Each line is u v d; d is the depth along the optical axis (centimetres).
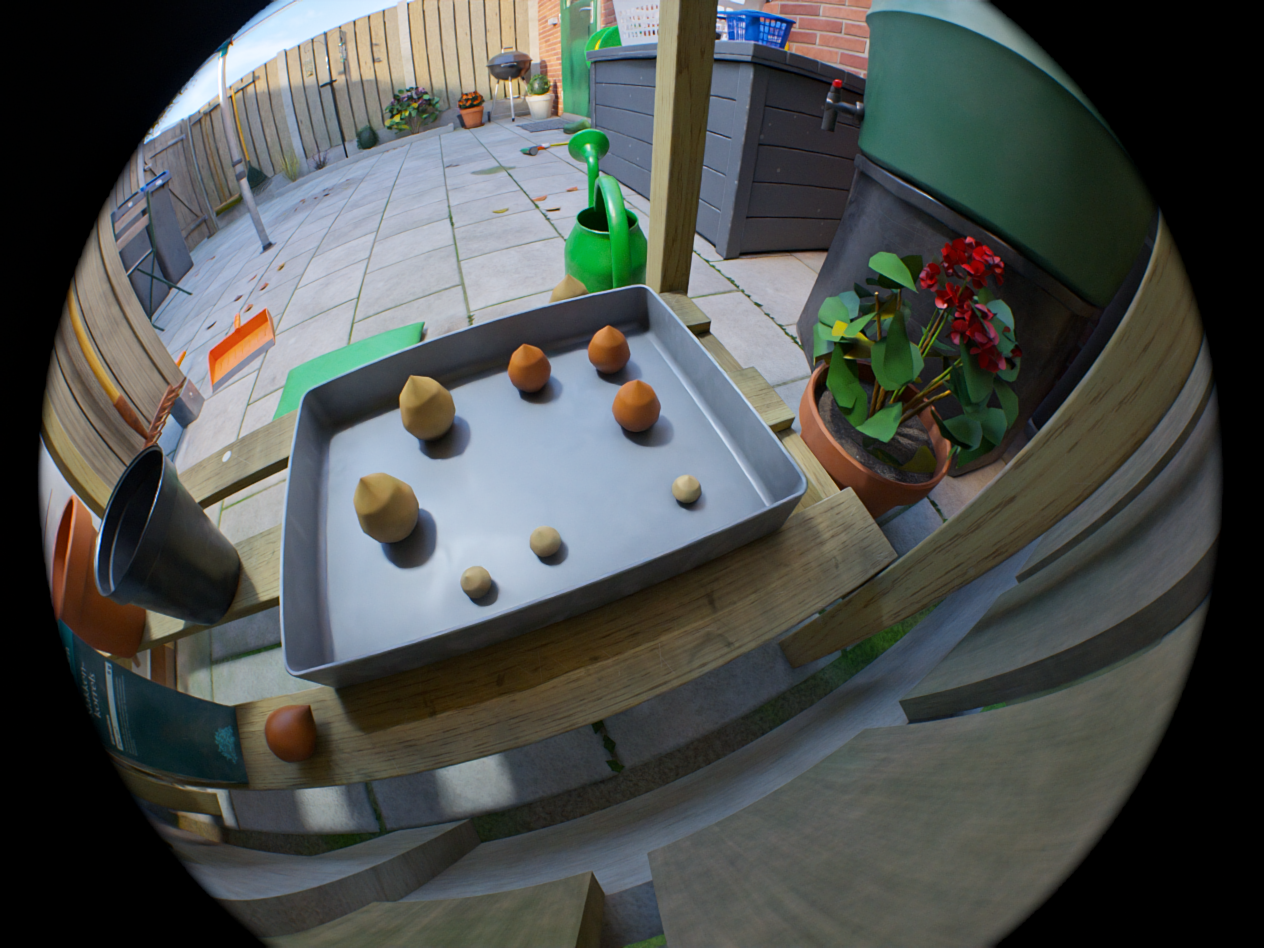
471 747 18.9
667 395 33.8
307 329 81.2
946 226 35.3
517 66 248.1
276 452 30.3
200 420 63.9
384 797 31.3
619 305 36.7
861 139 41.8
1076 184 15.5
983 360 23.1
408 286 88.9
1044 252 25.2
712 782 28.7
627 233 47.9
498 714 20.2
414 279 90.9
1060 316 30.4
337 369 65.0
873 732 15.7
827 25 61.7
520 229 106.7
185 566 16.3
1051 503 11.7
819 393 45.4
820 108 64.1
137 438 40.7
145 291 110.1
